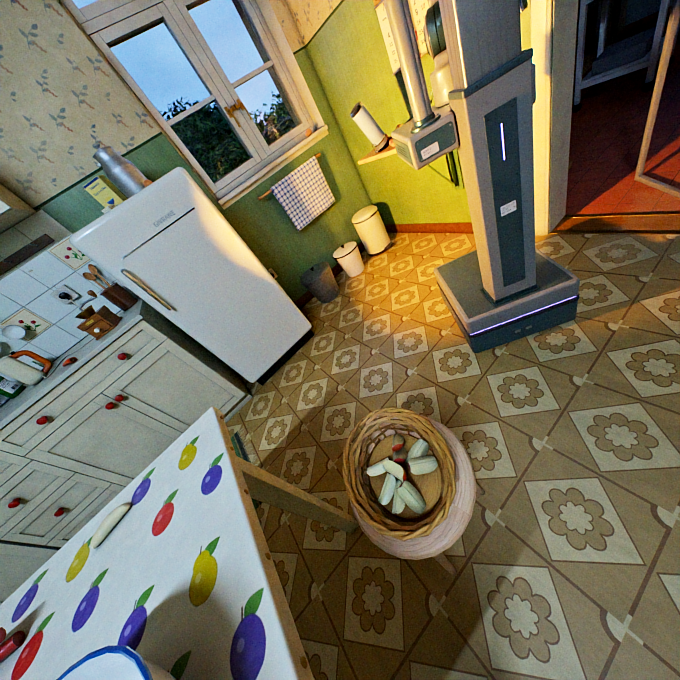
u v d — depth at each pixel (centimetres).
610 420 84.7
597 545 68.9
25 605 45.8
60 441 126.4
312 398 155.3
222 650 27.8
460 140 74.9
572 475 80.2
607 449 80.4
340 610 84.5
